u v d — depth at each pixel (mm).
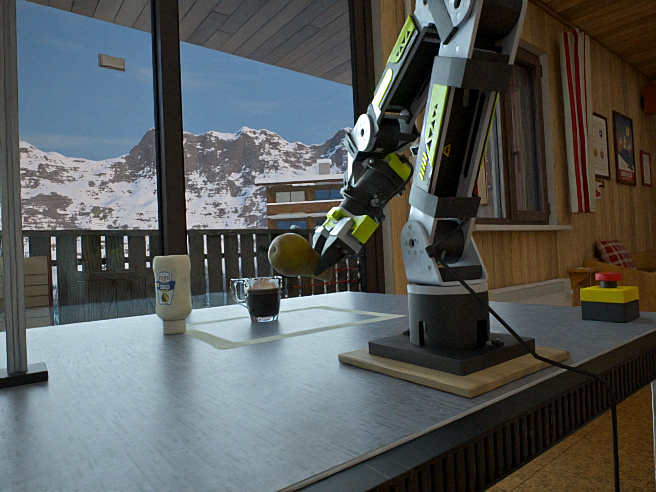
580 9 2948
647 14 3044
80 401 427
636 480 1483
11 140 516
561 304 2634
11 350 505
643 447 1715
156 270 806
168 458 296
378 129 609
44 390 470
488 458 326
